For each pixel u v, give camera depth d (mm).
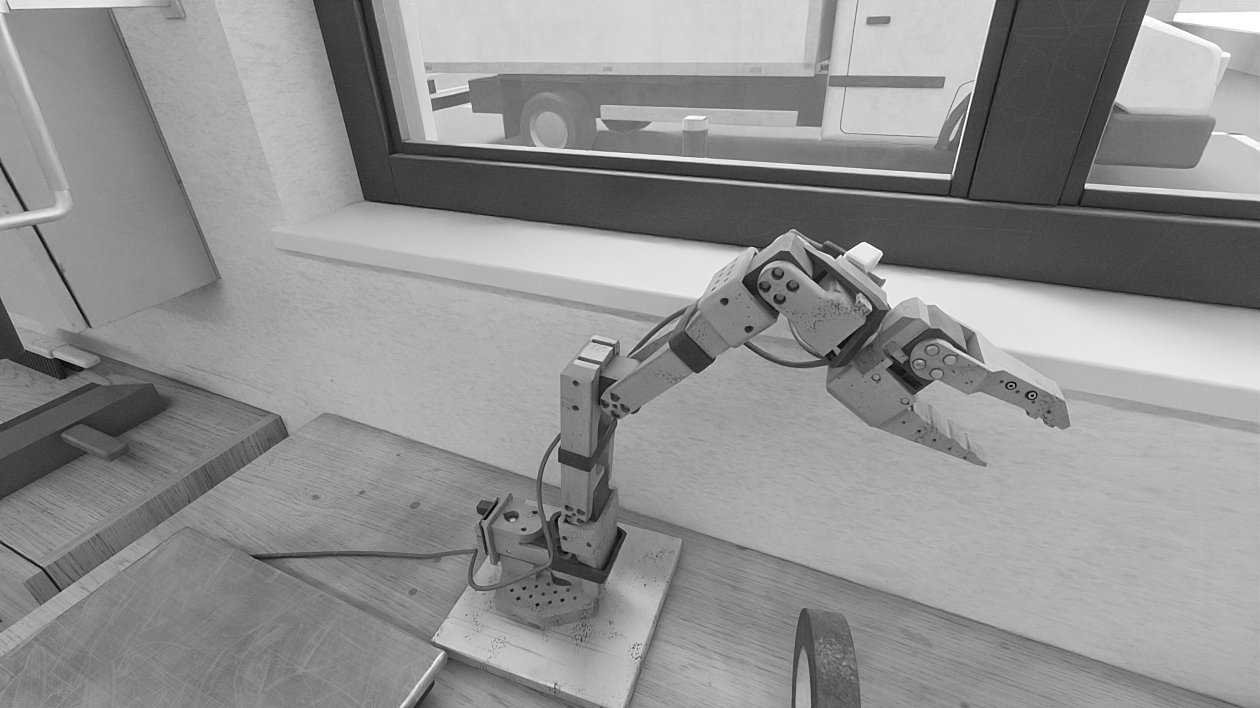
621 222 608
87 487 761
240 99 605
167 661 462
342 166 717
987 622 511
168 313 886
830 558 554
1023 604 488
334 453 740
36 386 980
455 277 575
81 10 602
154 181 688
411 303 639
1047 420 307
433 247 594
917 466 470
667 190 570
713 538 601
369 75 659
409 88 713
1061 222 446
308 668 453
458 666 494
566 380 385
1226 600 415
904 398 319
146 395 877
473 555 553
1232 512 387
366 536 620
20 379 1001
